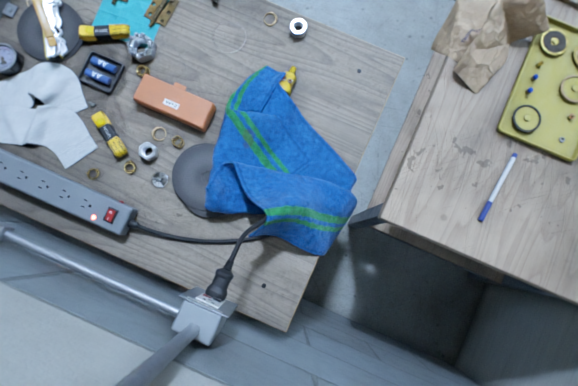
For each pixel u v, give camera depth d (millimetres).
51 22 849
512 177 870
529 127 870
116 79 858
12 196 844
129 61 874
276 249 834
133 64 873
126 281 768
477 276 1629
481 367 1495
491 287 1666
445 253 1449
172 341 468
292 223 763
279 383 585
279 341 823
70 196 806
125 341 496
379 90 868
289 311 822
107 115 862
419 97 1506
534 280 849
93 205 804
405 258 1725
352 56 876
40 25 874
